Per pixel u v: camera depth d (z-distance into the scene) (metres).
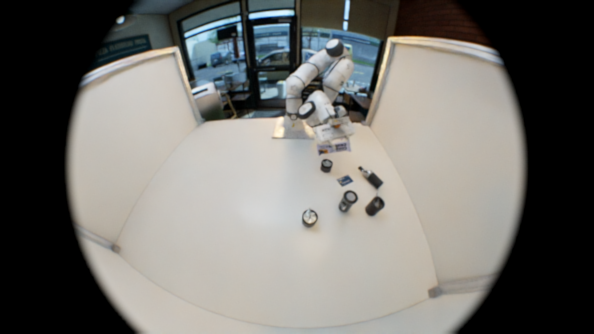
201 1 1.183
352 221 0.522
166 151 0.770
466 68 0.199
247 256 0.419
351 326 0.233
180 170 0.700
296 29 1.844
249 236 0.474
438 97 0.376
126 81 0.339
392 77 0.688
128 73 0.333
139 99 0.467
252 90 2.850
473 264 0.161
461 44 0.163
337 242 0.463
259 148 0.846
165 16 1.128
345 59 0.512
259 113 2.999
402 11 1.127
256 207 0.565
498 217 0.125
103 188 0.285
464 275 0.176
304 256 0.429
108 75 0.216
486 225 0.162
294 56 2.262
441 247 0.326
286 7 2.583
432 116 0.432
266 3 2.187
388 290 0.311
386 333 0.148
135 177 0.506
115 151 0.362
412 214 0.519
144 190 0.566
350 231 0.492
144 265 0.294
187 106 0.934
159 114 0.657
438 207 0.393
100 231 0.224
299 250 0.445
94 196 0.227
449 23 0.504
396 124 0.722
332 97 0.642
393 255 0.402
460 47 0.176
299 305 0.307
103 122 0.265
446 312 0.110
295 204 0.581
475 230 0.199
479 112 0.199
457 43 0.177
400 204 0.564
